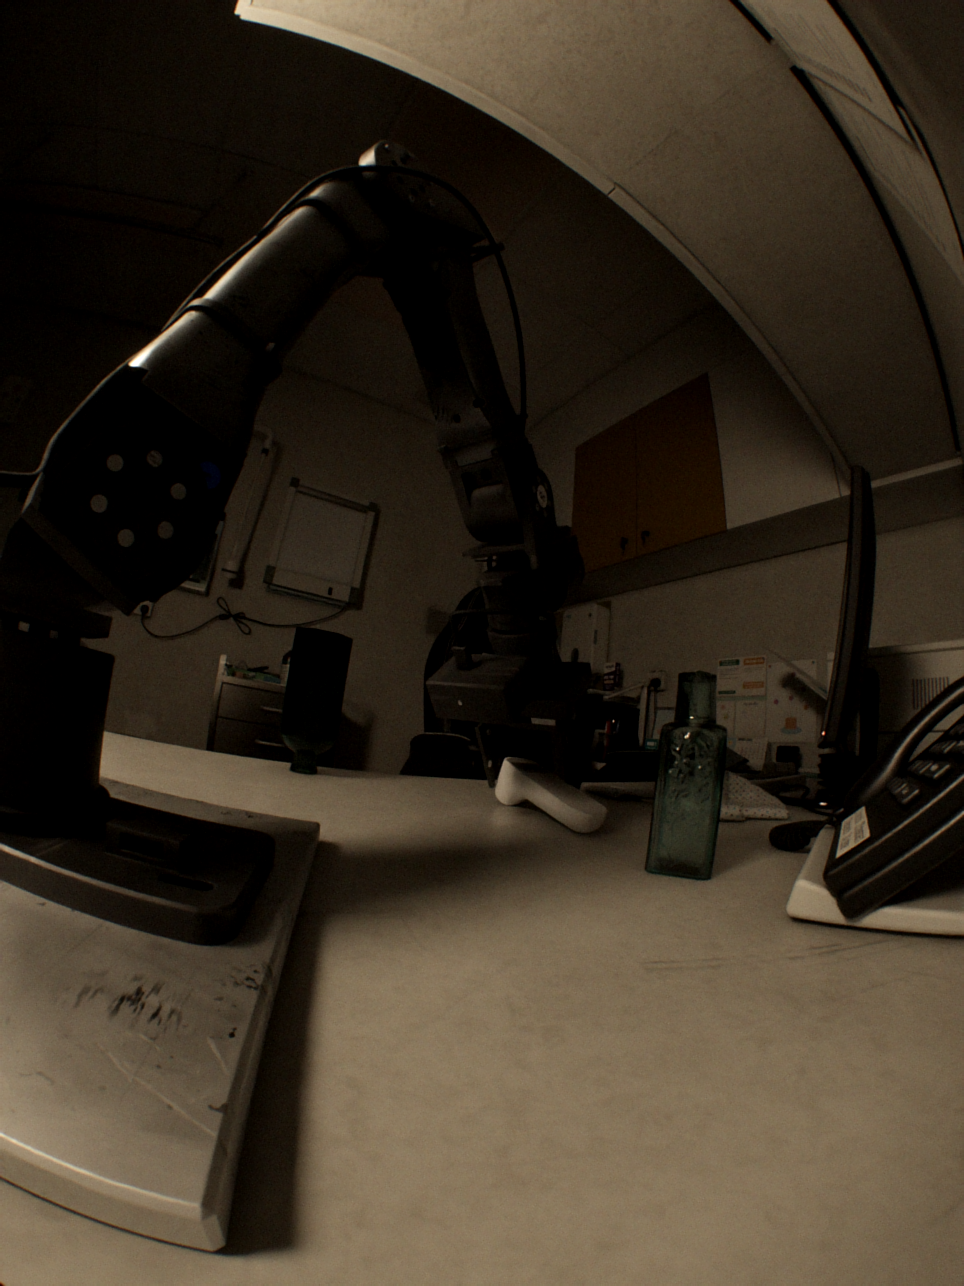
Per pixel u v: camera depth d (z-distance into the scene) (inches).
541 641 14.39
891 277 15.28
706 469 55.91
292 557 78.93
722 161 13.06
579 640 86.72
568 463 84.90
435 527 101.45
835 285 17.86
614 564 69.43
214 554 73.22
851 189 11.41
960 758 4.64
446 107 31.14
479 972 4.39
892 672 29.25
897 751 8.25
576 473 82.01
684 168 14.16
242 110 27.37
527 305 65.82
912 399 23.65
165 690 67.19
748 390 50.65
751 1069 2.42
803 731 50.10
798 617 53.84
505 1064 2.77
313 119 31.29
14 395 49.01
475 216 8.93
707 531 54.52
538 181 41.73
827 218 13.82
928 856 4.10
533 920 6.11
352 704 86.94
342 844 8.68
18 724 3.08
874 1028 2.45
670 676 71.62
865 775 8.91
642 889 7.78
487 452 12.18
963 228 4.95
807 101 7.91
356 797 14.09
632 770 46.28
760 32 6.02
